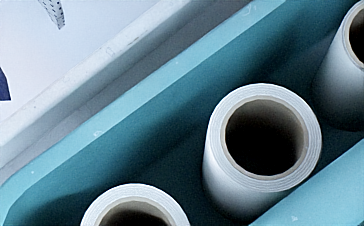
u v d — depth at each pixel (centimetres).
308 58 52.7
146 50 53.6
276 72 52.4
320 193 30.0
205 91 47.7
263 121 45.8
